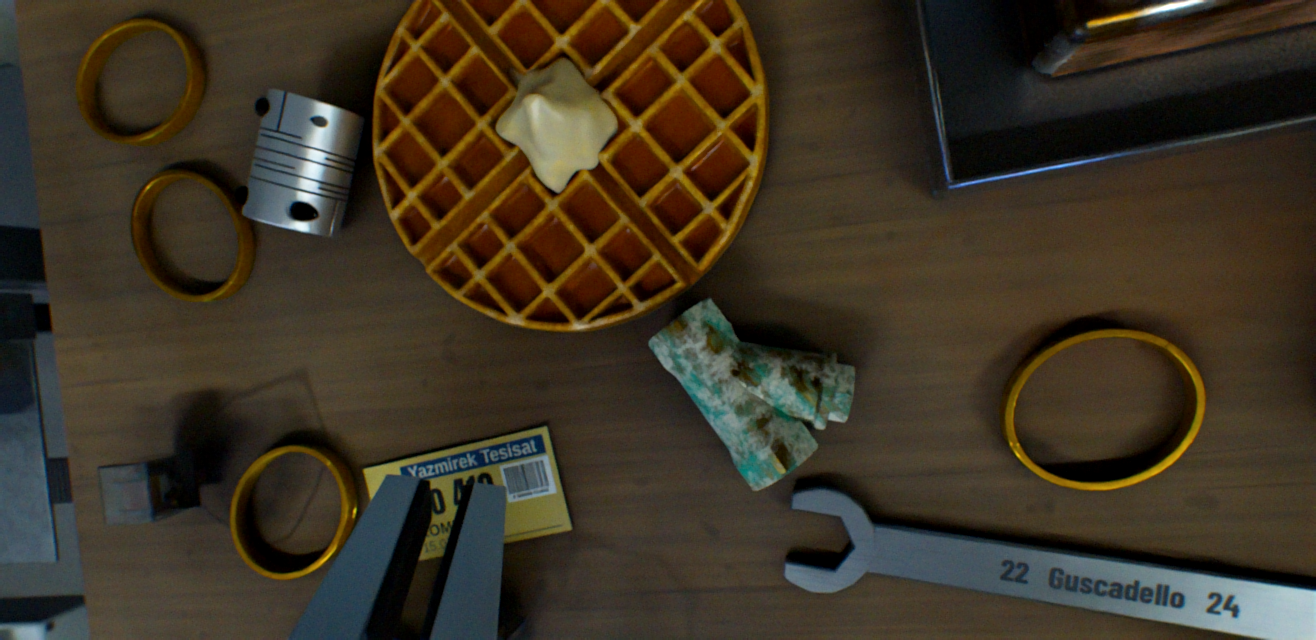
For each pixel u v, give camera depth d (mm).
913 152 288
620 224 295
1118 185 273
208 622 364
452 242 311
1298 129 250
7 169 1479
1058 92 273
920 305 289
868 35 290
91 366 373
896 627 295
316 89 341
